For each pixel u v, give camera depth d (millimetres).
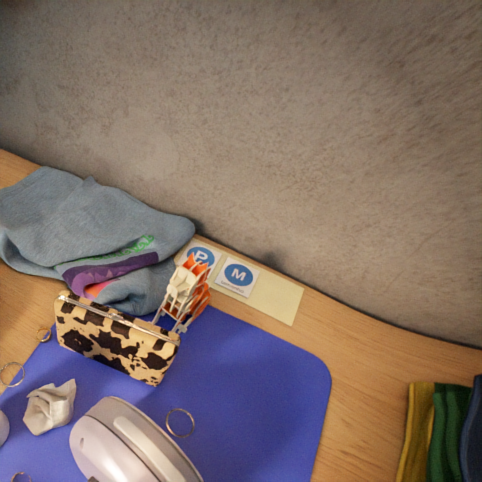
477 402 314
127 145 481
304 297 439
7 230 448
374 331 410
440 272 368
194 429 352
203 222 498
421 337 405
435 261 362
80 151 539
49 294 449
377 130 313
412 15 281
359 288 419
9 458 341
